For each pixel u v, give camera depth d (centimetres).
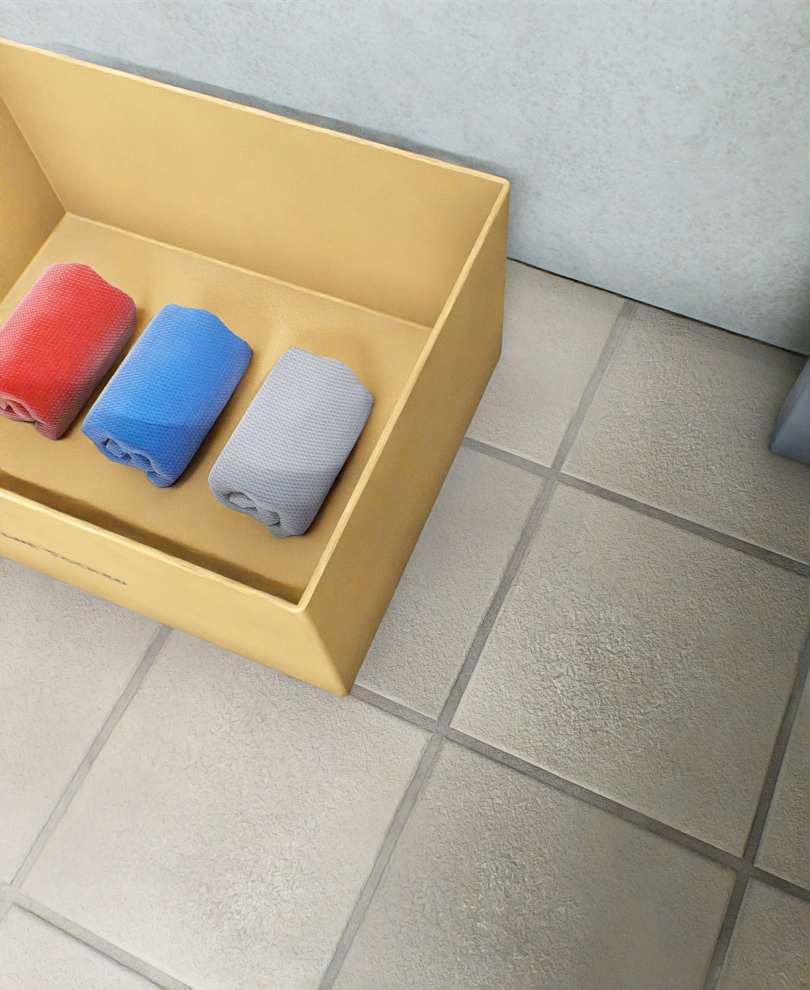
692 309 54.9
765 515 50.1
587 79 44.2
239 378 51.6
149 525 51.0
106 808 45.2
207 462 52.5
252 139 46.9
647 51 41.5
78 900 43.4
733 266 50.5
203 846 44.2
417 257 50.0
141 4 52.8
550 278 57.3
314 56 50.5
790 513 50.0
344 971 41.7
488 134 49.9
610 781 44.6
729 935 41.7
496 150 50.7
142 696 47.4
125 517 51.2
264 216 52.3
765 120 42.0
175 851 44.2
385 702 46.9
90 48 58.1
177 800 45.2
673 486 51.0
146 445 47.6
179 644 48.5
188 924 42.8
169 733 46.6
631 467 51.6
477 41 45.0
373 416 53.2
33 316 50.5
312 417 47.3
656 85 42.8
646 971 41.1
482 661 47.4
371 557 41.5
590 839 43.6
